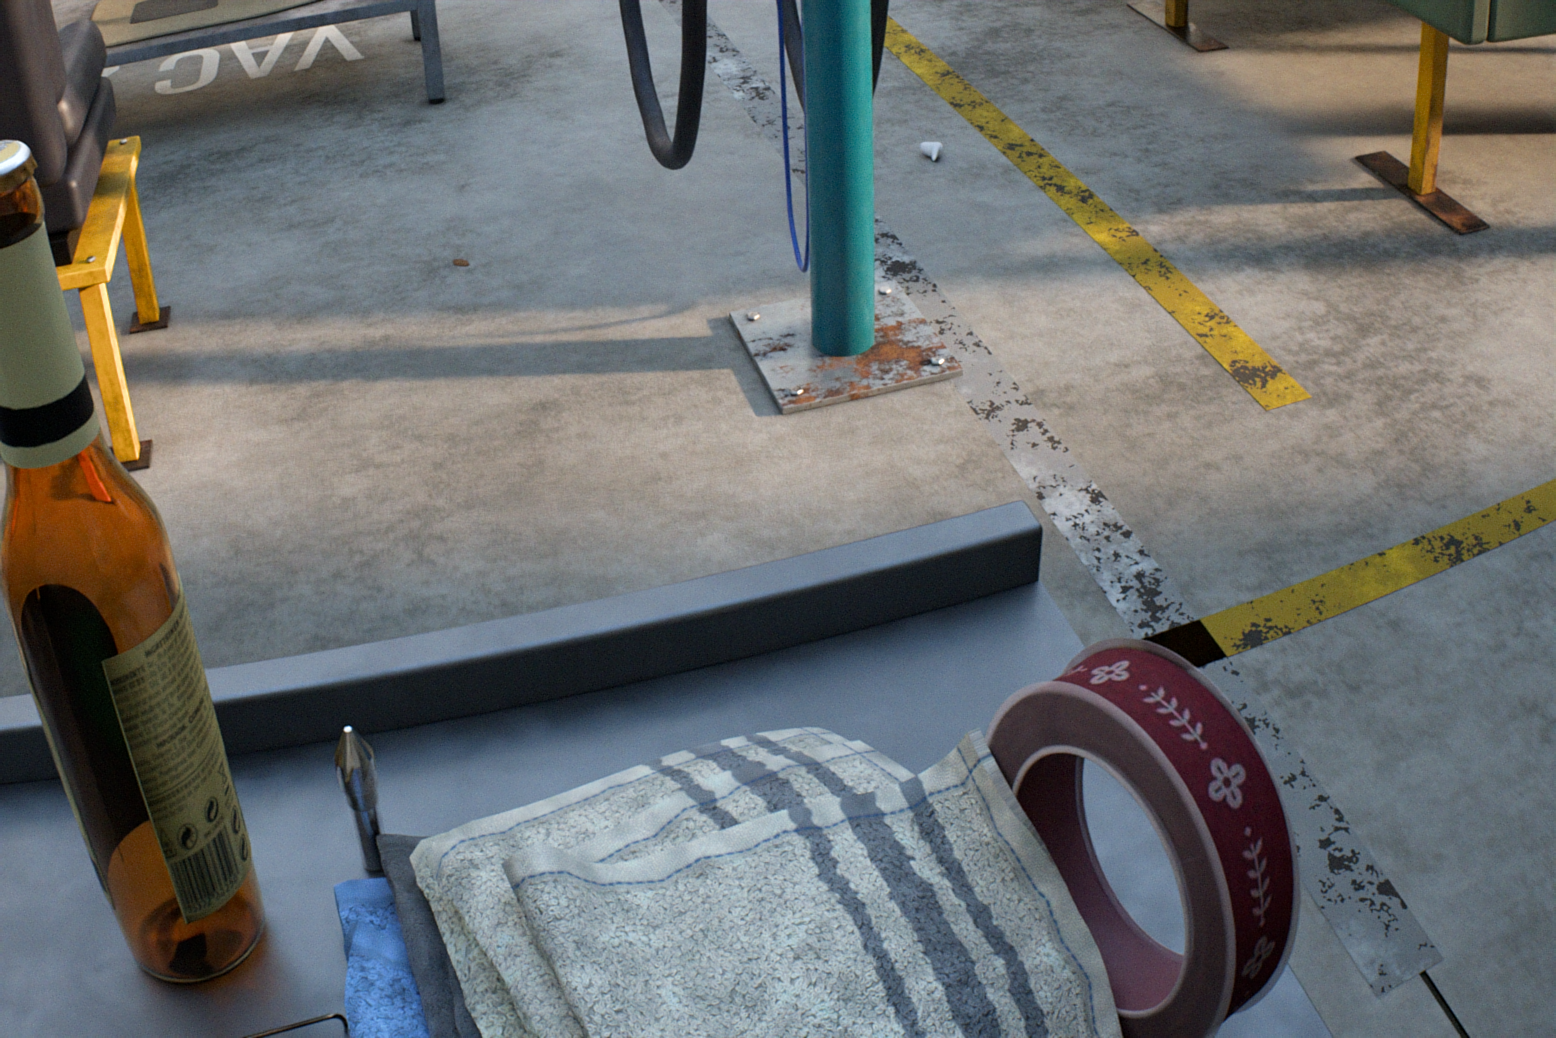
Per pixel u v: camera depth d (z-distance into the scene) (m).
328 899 0.442
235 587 2.098
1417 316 2.366
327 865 0.455
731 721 0.498
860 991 0.330
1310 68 3.450
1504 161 2.877
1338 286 2.496
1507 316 2.318
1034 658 0.504
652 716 0.505
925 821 0.384
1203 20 3.812
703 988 0.333
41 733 0.488
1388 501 1.937
